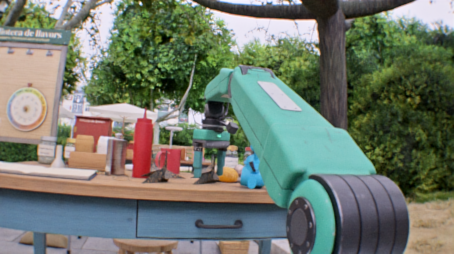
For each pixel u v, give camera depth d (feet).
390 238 0.697
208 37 30.793
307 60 84.965
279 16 16.231
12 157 13.905
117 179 2.587
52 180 2.045
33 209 2.116
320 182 0.784
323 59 14.976
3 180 1.948
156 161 3.765
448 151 12.819
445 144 12.716
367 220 0.690
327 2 13.422
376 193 0.742
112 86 67.814
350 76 18.628
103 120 7.917
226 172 3.129
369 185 0.764
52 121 8.107
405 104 13.890
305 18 15.656
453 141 12.333
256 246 9.289
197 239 2.418
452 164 12.204
